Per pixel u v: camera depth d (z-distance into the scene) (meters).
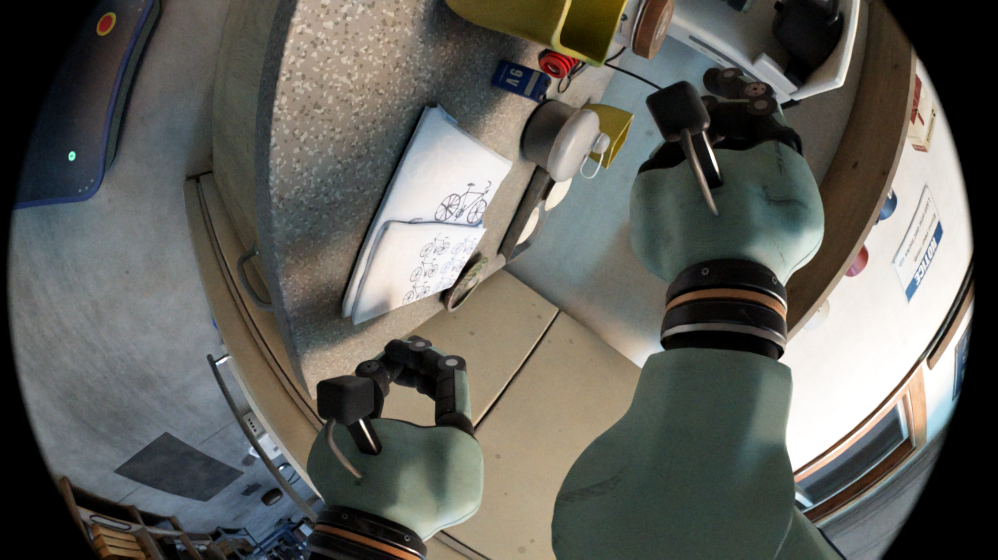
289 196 0.125
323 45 0.082
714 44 0.213
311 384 0.248
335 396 0.094
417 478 0.111
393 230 0.201
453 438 0.134
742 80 0.100
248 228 0.315
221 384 0.257
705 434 0.055
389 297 0.260
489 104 0.222
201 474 0.871
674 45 0.349
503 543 0.233
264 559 1.352
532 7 0.078
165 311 0.551
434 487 0.111
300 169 0.121
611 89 0.469
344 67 0.101
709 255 0.086
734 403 0.053
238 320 0.311
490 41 0.163
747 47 0.178
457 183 0.251
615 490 0.067
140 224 0.359
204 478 0.903
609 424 0.435
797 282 0.293
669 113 0.065
